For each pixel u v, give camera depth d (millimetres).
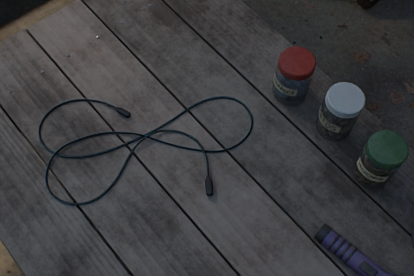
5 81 1110
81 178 1006
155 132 1047
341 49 2163
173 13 1205
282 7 2267
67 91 1100
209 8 1214
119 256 936
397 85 2081
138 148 1039
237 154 1035
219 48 1159
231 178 1010
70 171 1013
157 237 953
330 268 930
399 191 1002
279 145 1046
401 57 2147
